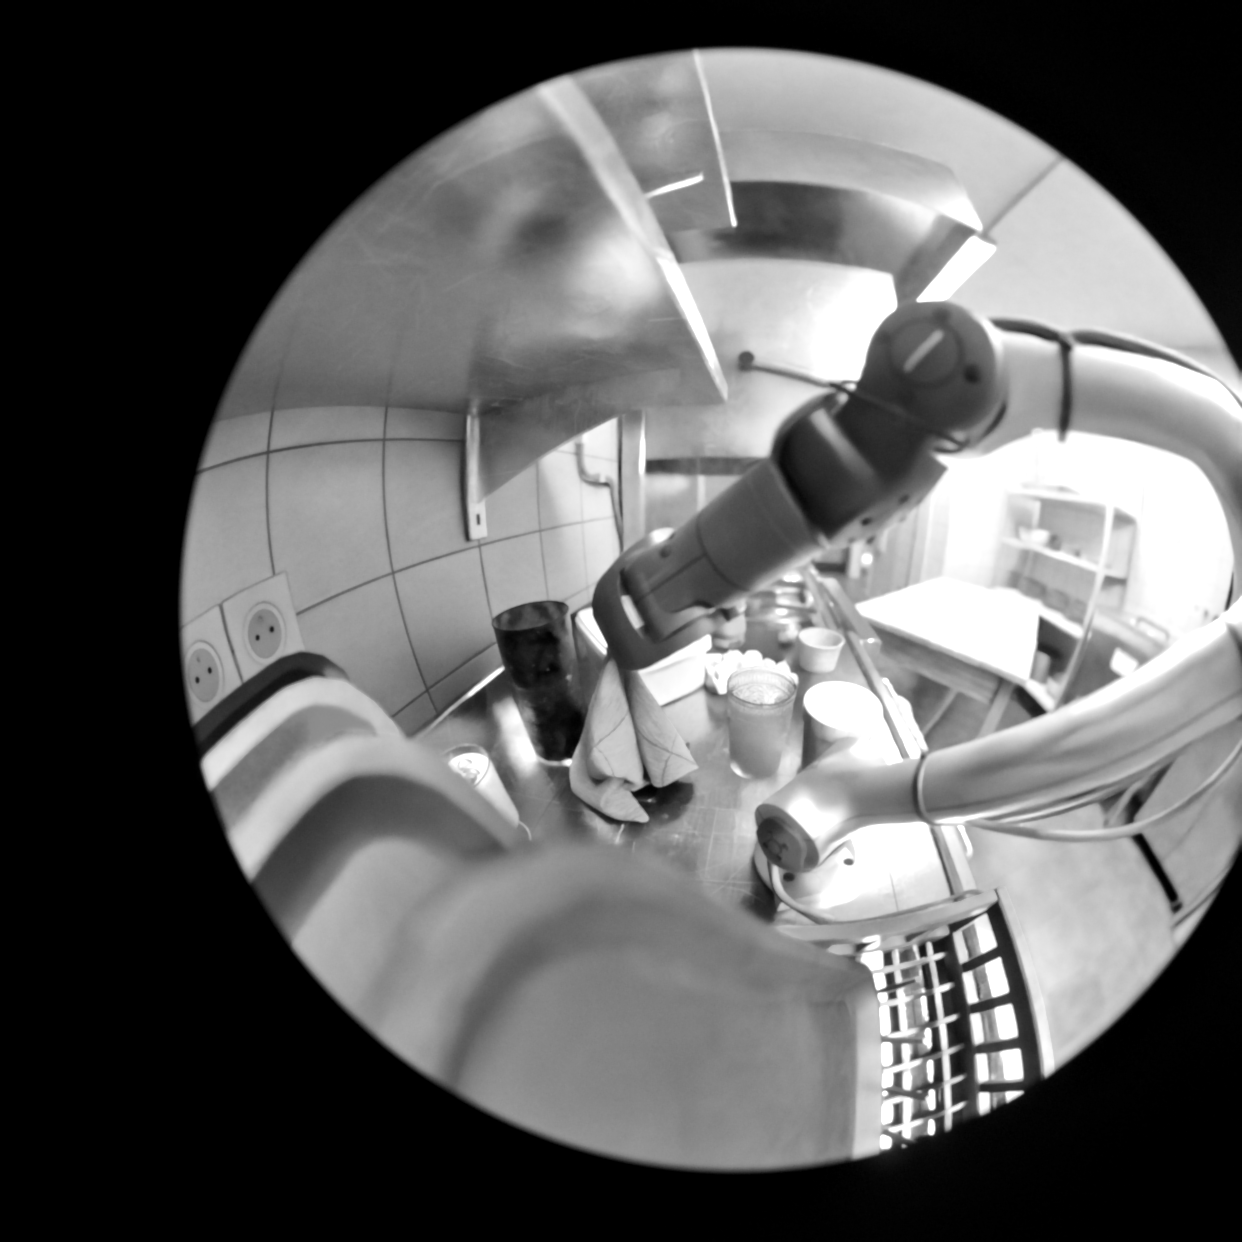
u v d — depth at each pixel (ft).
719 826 0.973
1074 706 0.284
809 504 0.522
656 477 2.691
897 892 0.661
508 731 1.288
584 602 2.208
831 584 4.421
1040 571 6.253
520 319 0.385
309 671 0.187
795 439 0.478
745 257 2.295
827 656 1.948
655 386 0.851
